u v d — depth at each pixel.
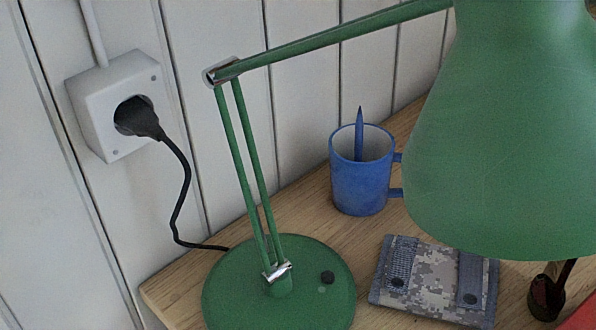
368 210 0.702
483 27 0.231
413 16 0.276
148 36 0.510
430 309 0.586
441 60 0.911
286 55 0.370
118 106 0.490
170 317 0.615
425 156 0.259
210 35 0.559
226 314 0.591
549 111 0.219
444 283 0.608
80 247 0.570
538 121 0.220
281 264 0.592
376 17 0.295
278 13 0.609
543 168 0.219
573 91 0.218
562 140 0.217
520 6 0.218
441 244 0.672
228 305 0.599
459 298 0.586
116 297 0.640
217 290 0.615
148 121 0.472
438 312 0.583
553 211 0.217
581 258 0.644
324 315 0.584
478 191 0.233
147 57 0.494
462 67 0.243
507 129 0.226
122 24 0.487
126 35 0.494
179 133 0.591
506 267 0.642
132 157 0.562
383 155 0.712
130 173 0.570
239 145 0.665
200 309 0.620
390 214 0.713
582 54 0.221
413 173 0.267
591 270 0.630
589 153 0.215
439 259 0.633
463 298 0.585
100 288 0.616
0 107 0.444
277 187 0.765
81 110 0.475
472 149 0.235
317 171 0.782
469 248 0.243
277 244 0.578
